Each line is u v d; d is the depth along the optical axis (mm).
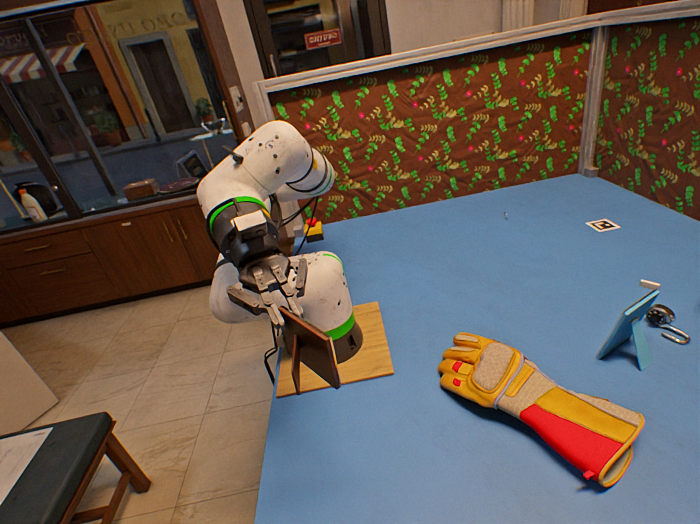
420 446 667
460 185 1593
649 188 1298
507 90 1431
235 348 2303
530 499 564
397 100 1408
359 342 894
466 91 1417
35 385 2051
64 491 1159
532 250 1154
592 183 1502
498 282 1044
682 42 1074
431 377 796
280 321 511
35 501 1132
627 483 560
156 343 2491
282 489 643
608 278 977
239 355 2240
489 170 1575
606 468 536
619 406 619
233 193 631
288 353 899
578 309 897
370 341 912
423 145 1497
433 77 1383
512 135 1515
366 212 1608
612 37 1326
